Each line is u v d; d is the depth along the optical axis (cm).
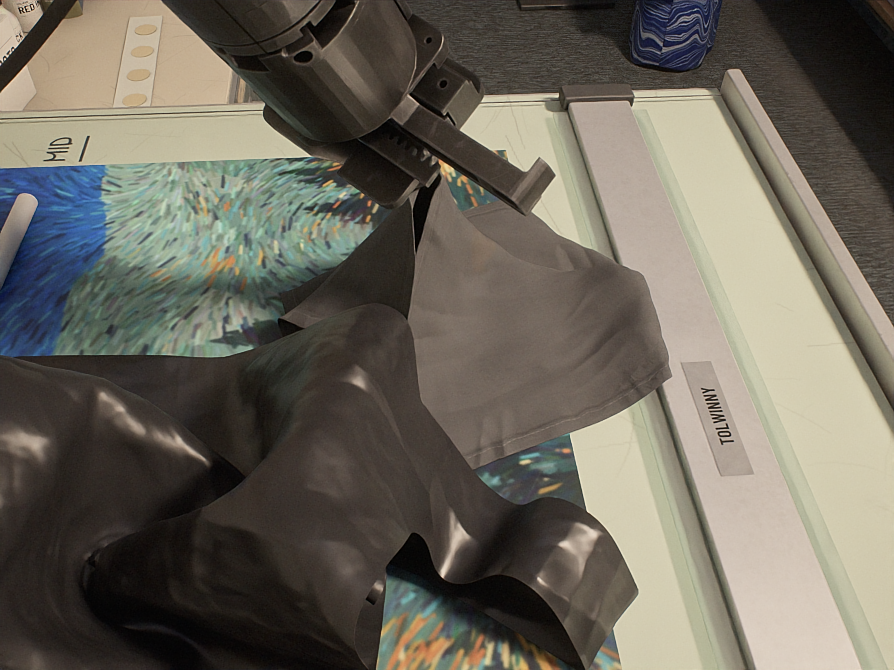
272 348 42.3
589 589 34.6
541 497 40.0
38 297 48.3
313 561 27.3
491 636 35.4
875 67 247.1
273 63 25.7
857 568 38.0
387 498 31.0
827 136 223.5
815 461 41.8
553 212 54.3
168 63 84.3
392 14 28.3
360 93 28.4
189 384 43.9
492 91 235.9
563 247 50.3
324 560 27.2
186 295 48.6
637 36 239.0
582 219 53.9
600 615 34.8
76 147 58.3
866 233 197.6
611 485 40.7
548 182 29.3
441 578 36.9
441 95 31.0
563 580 33.9
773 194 55.9
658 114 61.9
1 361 31.8
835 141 222.0
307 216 53.4
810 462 41.8
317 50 25.7
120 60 84.5
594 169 55.7
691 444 41.1
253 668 34.0
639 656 35.2
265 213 53.5
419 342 43.4
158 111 61.4
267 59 25.5
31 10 86.6
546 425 42.6
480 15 264.7
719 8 238.6
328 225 52.8
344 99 28.3
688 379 43.8
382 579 31.0
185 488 35.6
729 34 258.9
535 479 40.6
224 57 26.2
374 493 30.4
